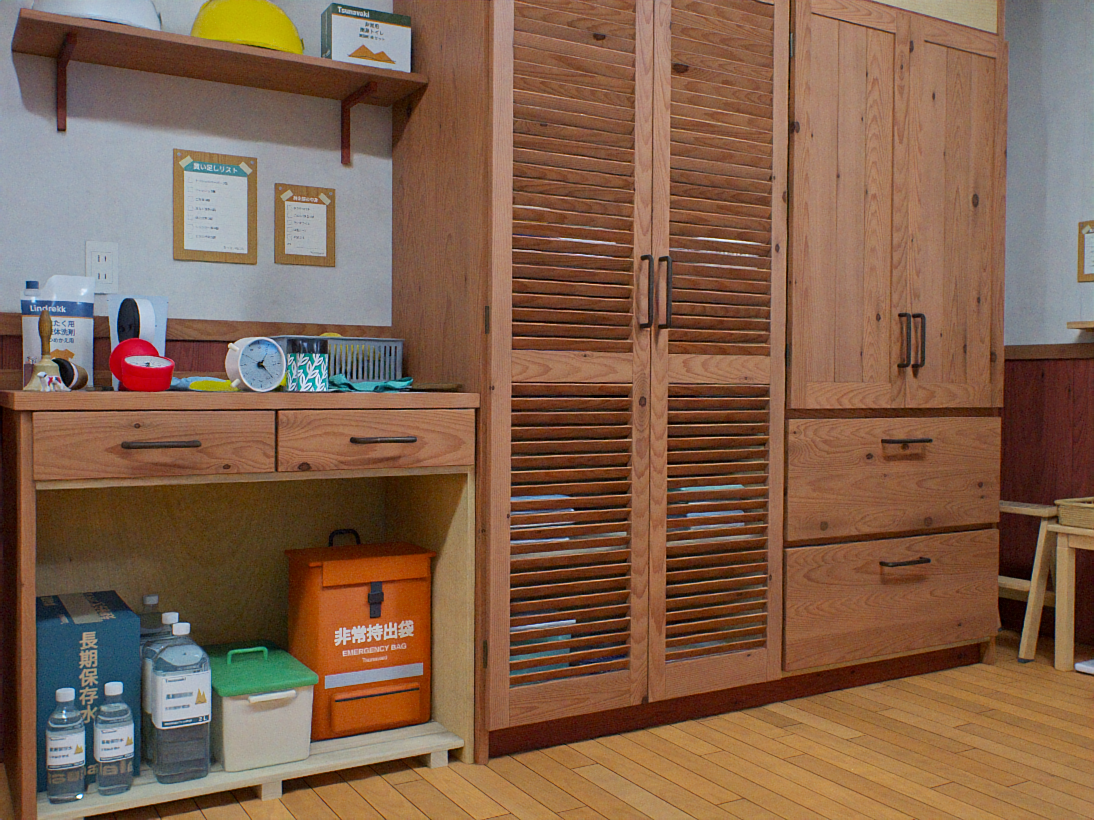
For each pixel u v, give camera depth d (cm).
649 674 253.6
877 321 291.0
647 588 252.7
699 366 259.3
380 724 238.4
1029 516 365.3
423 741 233.8
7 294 232.9
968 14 311.0
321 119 267.8
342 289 271.5
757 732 257.4
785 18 270.8
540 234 237.6
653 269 246.7
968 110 308.0
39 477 188.0
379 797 215.3
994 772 231.7
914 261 296.9
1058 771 232.5
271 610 260.8
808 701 283.1
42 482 190.2
